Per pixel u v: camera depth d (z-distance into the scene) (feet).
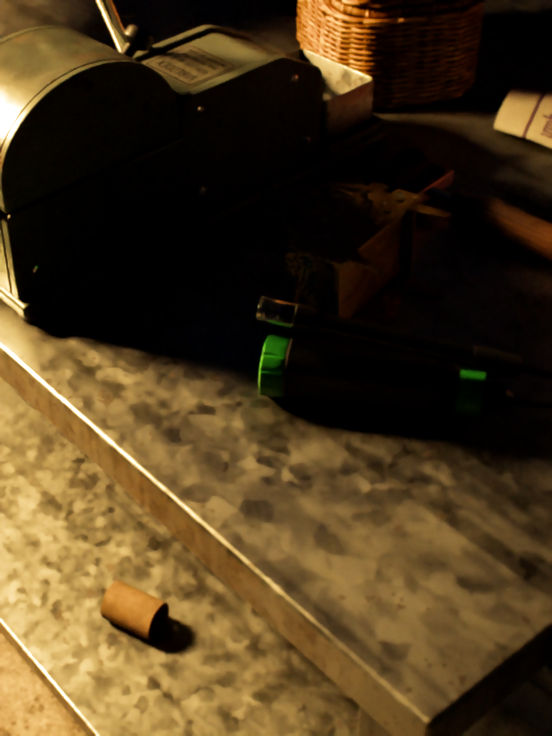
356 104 3.224
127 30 2.840
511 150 3.282
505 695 2.043
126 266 2.928
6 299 2.857
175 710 3.991
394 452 2.399
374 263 2.526
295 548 2.223
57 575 4.504
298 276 2.906
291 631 2.164
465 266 2.876
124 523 4.683
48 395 2.667
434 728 1.916
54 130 2.645
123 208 2.878
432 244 2.961
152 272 2.975
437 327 2.701
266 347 2.497
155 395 2.604
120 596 4.222
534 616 2.054
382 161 3.298
